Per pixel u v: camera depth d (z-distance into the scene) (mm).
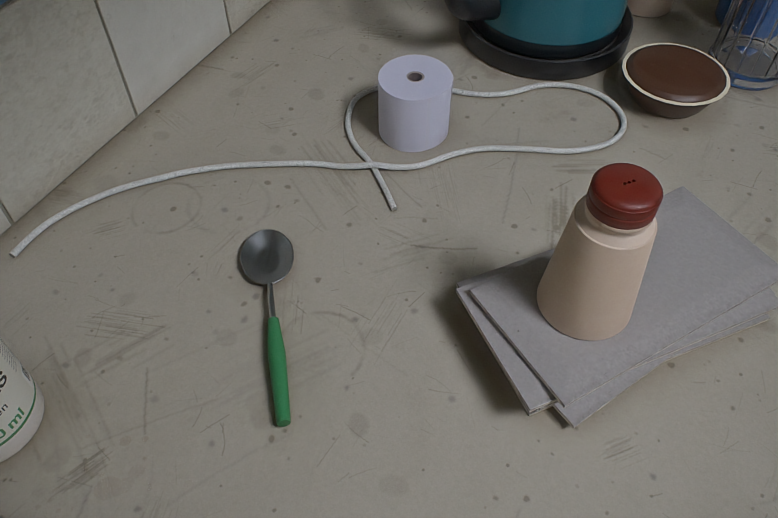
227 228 549
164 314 495
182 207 563
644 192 358
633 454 428
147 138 618
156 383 459
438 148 610
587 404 436
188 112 642
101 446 431
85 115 575
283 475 419
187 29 653
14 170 529
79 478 418
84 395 454
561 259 404
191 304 501
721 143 615
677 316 441
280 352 459
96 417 444
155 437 435
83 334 484
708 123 633
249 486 415
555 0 624
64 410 447
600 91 663
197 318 493
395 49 707
